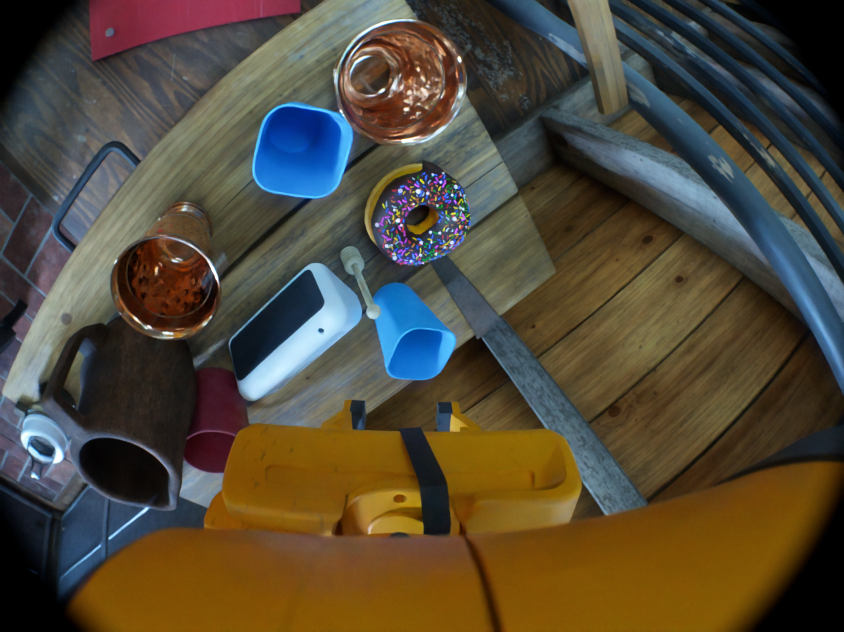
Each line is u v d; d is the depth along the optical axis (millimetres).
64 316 333
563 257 815
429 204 379
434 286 489
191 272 338
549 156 985
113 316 348
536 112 920
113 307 355
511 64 852
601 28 248
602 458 413
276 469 204
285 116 321
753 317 510
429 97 283
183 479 535
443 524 174
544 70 883
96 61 525
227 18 589
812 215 220
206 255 259
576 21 250
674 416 515
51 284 729
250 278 401
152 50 572
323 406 541
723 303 557
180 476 284
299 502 180
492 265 501
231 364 452
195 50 612
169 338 282
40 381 355
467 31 774
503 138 920
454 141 392
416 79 298
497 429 673
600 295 715
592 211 841
